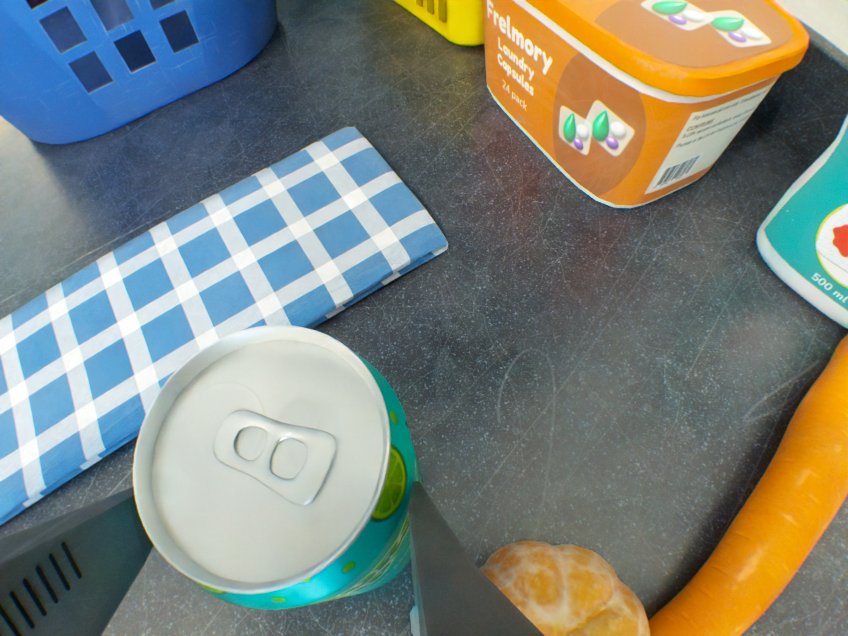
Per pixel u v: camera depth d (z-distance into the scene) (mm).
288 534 96
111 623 184
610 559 183
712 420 206
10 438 218
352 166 283
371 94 335
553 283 247
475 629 61
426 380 227
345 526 97
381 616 181
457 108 320
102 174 322
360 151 289
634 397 214
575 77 226
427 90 333
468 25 334
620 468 200
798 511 156
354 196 274
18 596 76
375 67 351
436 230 257
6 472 209
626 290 242
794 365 214
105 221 298
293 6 411
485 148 299
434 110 321
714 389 212
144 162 323
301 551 95
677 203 266
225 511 99
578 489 198
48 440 216
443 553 81
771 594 149
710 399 210
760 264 242
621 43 187
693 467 197
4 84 274
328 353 116
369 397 110
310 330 114
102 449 213
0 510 200
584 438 208
